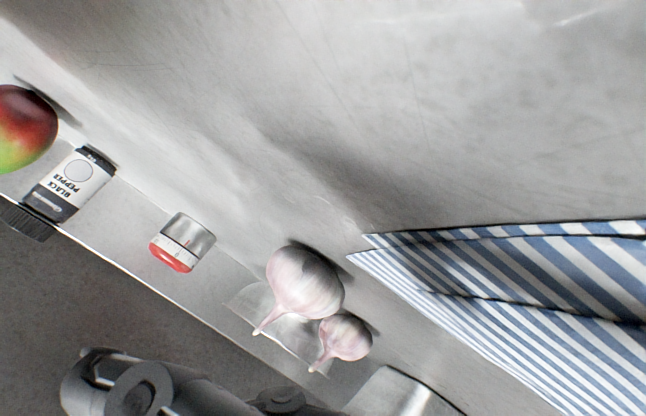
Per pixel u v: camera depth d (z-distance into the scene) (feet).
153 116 0.796
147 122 0.858
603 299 0.407
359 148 0.446
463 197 0.411
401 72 0.316
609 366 0.518
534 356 0.640
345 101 0.388
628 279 0.360
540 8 0.223
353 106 0.388
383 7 0.277
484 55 0.264
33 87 1.254
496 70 0.268
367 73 0.338
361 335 1.358
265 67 0.420
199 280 2.065
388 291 0.886
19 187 1.807
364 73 0.340
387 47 0.303
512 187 0.356
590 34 0.221
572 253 0.372
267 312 1.582
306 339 1.569
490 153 0.335
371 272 0.821
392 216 0.546
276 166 0.639
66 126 1.549
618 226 0.321
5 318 1.816
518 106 0.282
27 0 0.661
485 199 0.393
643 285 0.356
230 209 1.123
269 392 0.463
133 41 0.556
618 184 0.292
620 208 0.310
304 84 0.404
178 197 1.471
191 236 1.702
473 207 0.416
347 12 0.298
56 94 1.150
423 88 0.317
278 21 0.349
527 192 0.351
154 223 1.999
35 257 1.864
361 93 0.365
